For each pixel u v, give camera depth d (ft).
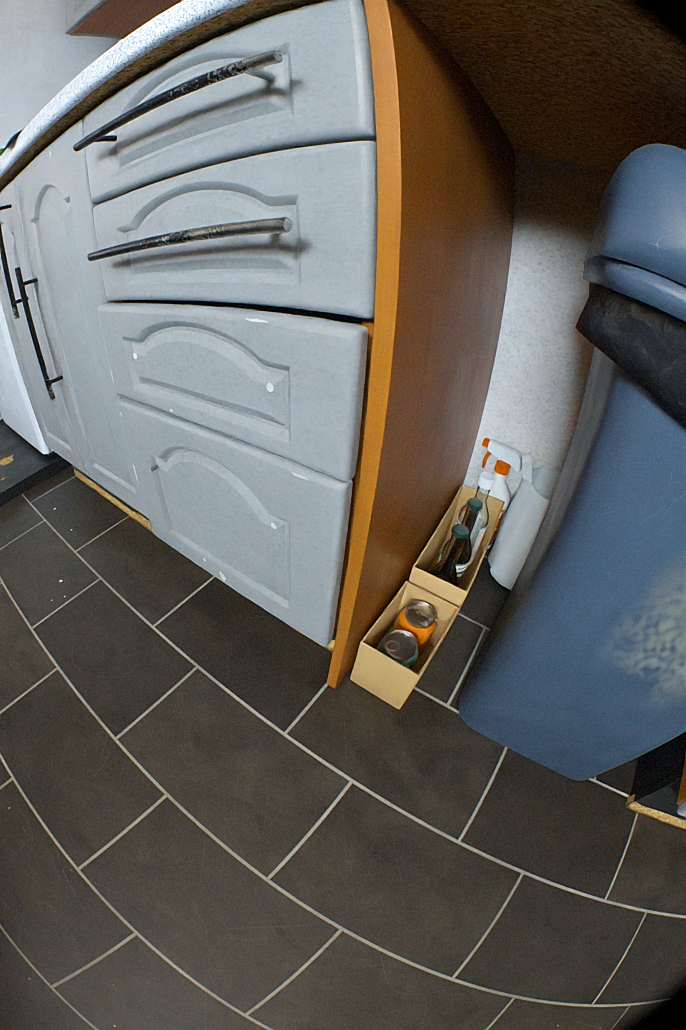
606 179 1.022
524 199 1.469
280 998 0.750
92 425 2.374
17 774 1.617
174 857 1.356
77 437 2.683
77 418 2.503
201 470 1.632
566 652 1.092
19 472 3.818
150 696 2.064
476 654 2.120
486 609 2.370
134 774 1.695
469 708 1.711
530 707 1.354
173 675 2.173
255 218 0.894
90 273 1.513
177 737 1.870
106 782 1.648
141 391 1.637
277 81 0.580
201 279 1.143
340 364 0.936
